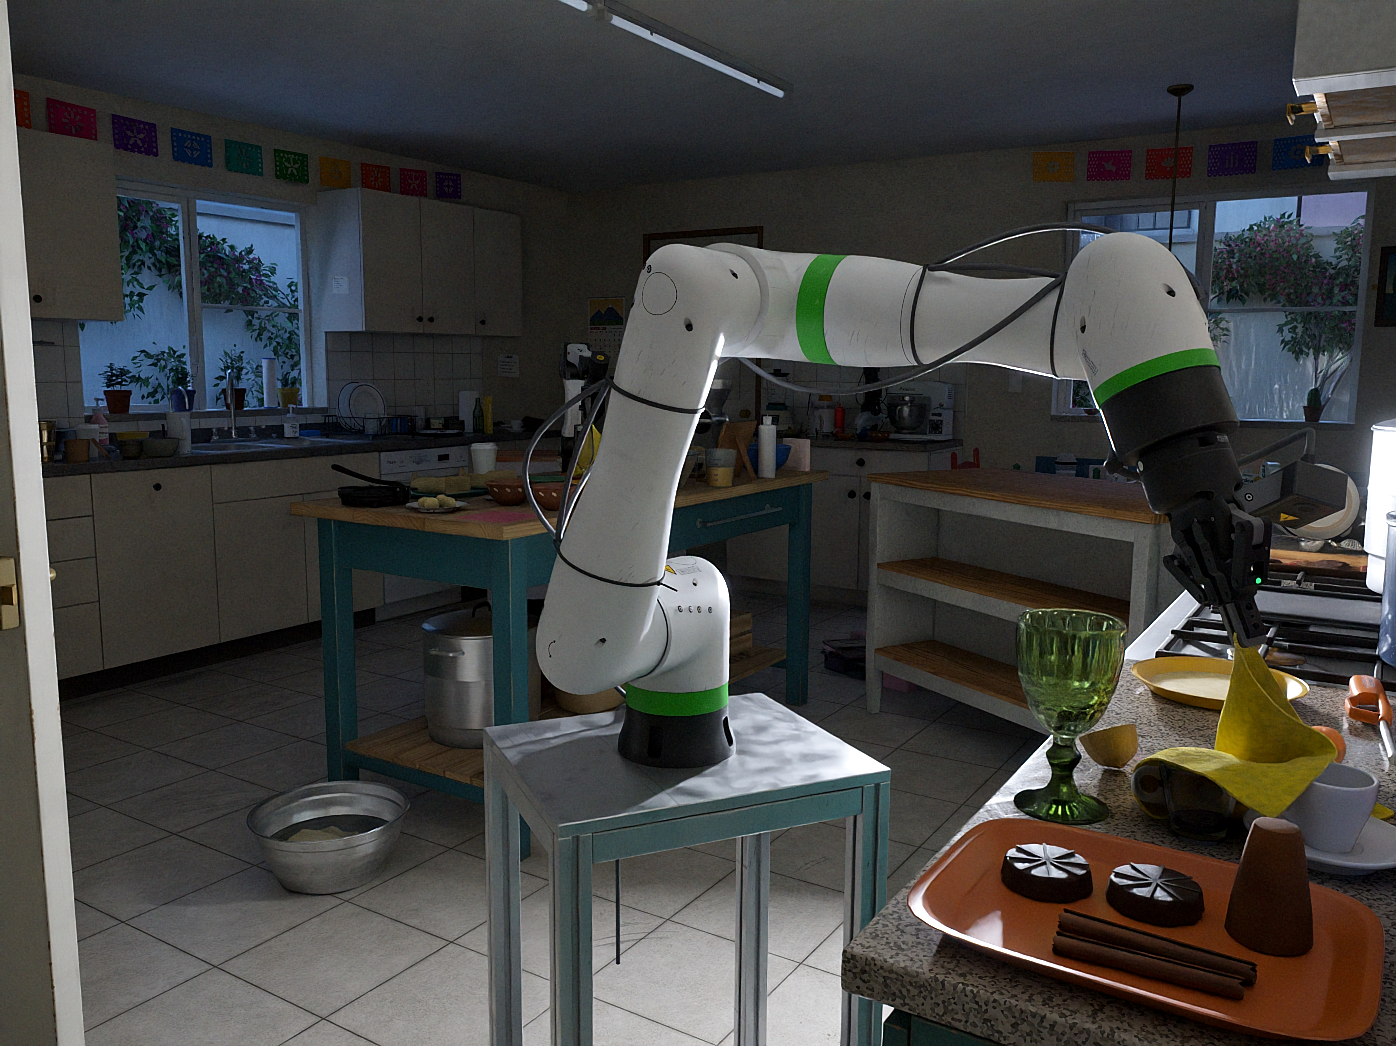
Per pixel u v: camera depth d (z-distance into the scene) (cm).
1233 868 80.3
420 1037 212.5
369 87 456.5
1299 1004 65.6
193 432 512.5
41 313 421.9
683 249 111.3
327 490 509.0
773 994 228.0
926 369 112.3
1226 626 90.9
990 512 351.1
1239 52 396.6
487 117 510.3
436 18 364.7
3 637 130.7
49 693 132.4
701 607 136.2
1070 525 322.6
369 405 564.5
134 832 304.0
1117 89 450.4
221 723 396.3
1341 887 81.2
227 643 478.9
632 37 384.1
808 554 415.9
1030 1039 65.7
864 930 74.5
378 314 559.9
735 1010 176.1
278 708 414.0
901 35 379.4
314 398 582.0
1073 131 530.7
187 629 454.8
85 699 423.2
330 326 566.8
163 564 443.6
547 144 571.8
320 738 381.3
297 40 390.8
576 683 123.8
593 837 123.2
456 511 292.2
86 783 339.0
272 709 412.8
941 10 352.5
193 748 370.5
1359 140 166.8
